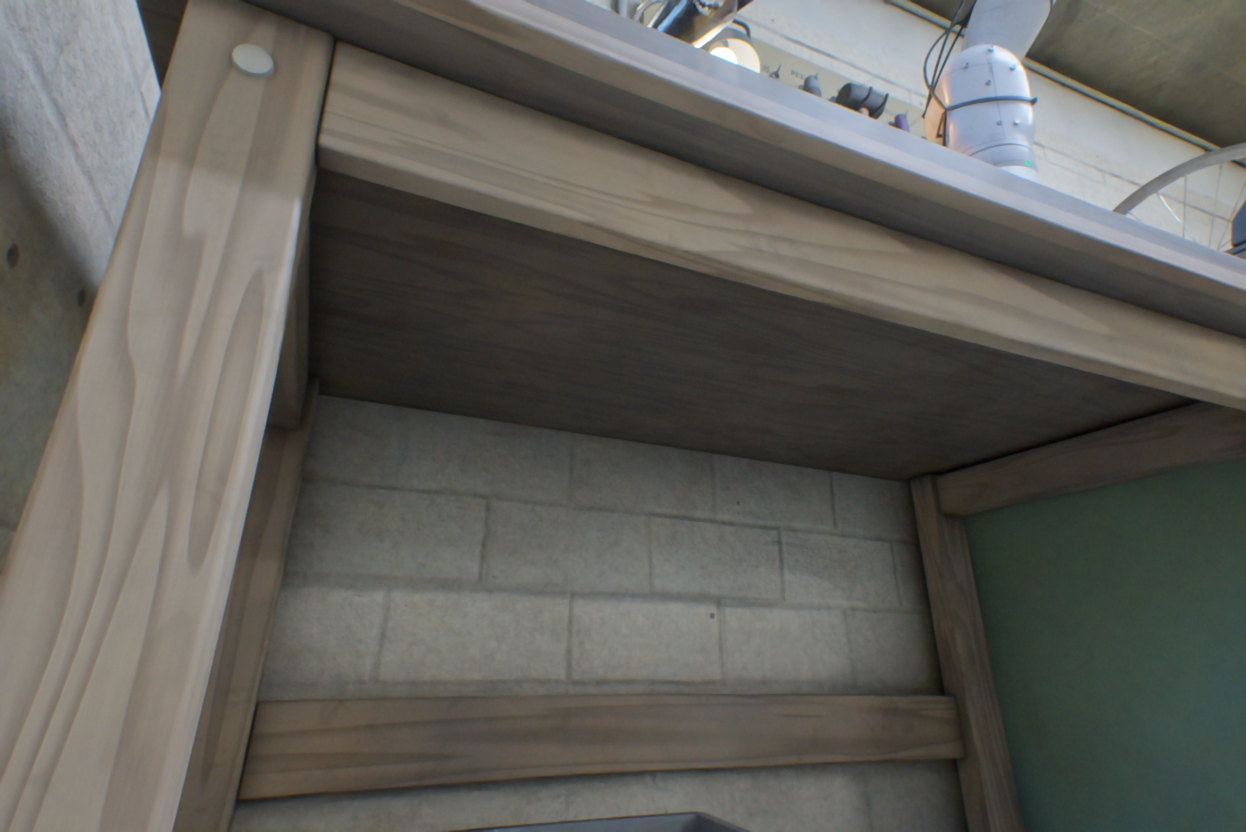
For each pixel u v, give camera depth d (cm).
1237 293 64.0
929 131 88.4
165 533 27.3
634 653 96.0
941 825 107.7
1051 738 106.2
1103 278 61.6
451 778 77.0
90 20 49.6
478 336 72.8
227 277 31.5
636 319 68.9
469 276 61.6
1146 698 95.7
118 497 27.0
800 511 116.6
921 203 51.7
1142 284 62.6
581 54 39.3
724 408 92.5
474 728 79.6
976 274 57.0
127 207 30.8
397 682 82.5
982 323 55.1
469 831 65.0
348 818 76.3
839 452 110.9
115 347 28.7
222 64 34.8
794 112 45.1
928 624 120.1
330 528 84.9
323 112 36.7
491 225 54.4
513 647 89.4
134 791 24.5
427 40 38.6
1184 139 232.0
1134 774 95.9
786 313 67.6
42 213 46.7
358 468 88.6
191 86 33.8
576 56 39.4
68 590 25.5
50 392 52.2
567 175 42.3
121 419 27.9
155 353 29.2
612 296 64.6
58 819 23.6
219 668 69.7
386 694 81.6
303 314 60.8
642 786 90.5
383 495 88.8
